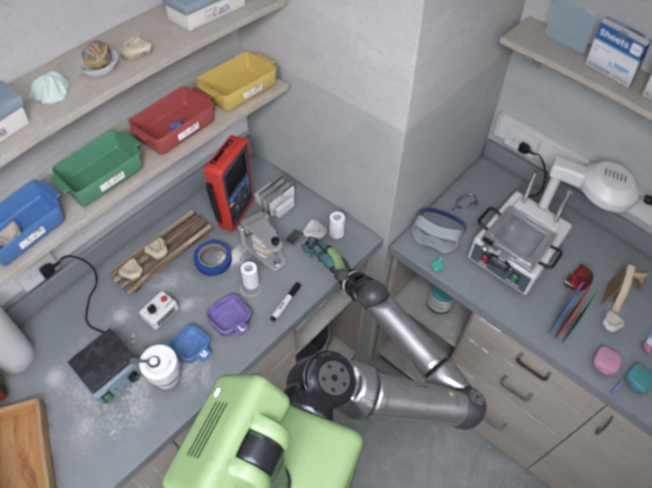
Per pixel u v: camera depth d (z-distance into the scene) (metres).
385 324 1.192
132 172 1.209
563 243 1.658
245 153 1.528
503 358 1.603
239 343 1.396
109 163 1.242
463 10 1.163
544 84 1.568
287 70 1.450
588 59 1.282
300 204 1.701
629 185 1.351
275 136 1.701
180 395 1.302
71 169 1.208
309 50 1.337
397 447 2.090
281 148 1.719
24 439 1.197
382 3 1.082
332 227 1.579
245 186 1.602
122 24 1.175
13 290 1.317
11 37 0.985
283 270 1.543
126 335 1.405
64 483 1.145
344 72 1.299
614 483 1.554
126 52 1.066
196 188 1.719
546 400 1.565
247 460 0.600
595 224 1.709
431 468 2.032
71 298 1.475
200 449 0.615
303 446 0.808
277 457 0.622
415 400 1.000
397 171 1.391
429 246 1.649
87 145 1.210
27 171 1.202
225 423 0.622
